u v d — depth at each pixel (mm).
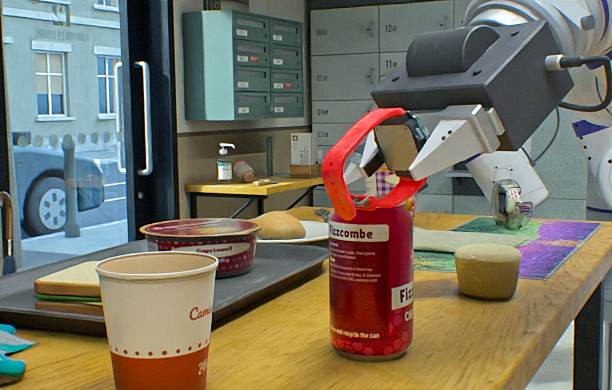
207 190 3786
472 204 4464
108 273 505
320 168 4172
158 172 3795
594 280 960
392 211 602
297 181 3939
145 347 507
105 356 634
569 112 4182
